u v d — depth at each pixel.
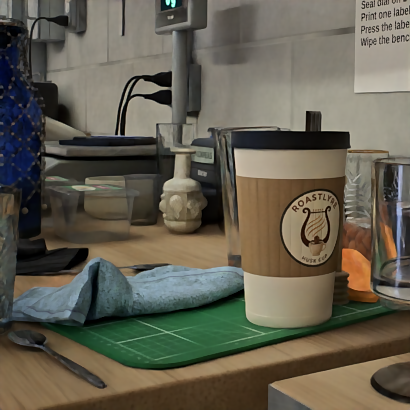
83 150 1.243
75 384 0.464
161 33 1.539
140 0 1.982
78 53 2.414
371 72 1.191
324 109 1.302
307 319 0.581
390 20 1.153
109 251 0.911
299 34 1.364
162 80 1.660
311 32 1.332
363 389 0.463
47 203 1.223
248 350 0.536
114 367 0.496
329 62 1.289
